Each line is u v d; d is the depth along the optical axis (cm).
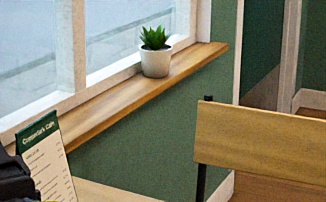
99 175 134.3
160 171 168.3
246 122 120.4
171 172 176.4
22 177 46.4
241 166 122.5
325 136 115.1
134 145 149.6
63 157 84.6
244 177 258.5
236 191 245.6
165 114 165.4
